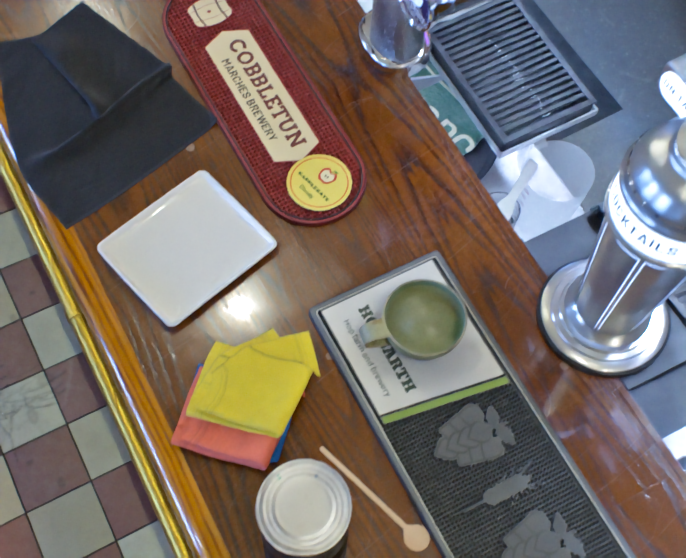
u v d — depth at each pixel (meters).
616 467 1.269
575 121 1.584
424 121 1.495
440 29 1.633
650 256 1.063
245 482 1.254
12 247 2.551
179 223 1.405
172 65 1.534
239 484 1.253
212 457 1.267
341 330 1.332
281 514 1.040
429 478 1.247
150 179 1.445
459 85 1.595
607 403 1.306
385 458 1.269
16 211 2.596
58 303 2.485
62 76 1.519
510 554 1.208
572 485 1.246
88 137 1.459
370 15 1.540
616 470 1.268
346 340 1.326
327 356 1.329
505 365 1.312
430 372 1.307
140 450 2.124
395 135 1.484
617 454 1.277
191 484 1.252
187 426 1.271
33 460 2.312
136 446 2.127
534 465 1.263
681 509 1.248
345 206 1.423
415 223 1.419
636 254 1.069
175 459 1.265
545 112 1.562
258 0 1.581
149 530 2.246
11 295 2.499
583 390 1.313
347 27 1.570
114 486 2.287
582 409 1.302
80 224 1.411
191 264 1.377
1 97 1.502
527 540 1.216
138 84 1.483
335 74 1.531
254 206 1.428
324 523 1.036
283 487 1.051
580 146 2.706
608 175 2.667
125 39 1.552
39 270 2.523
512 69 1.597
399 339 1.304
